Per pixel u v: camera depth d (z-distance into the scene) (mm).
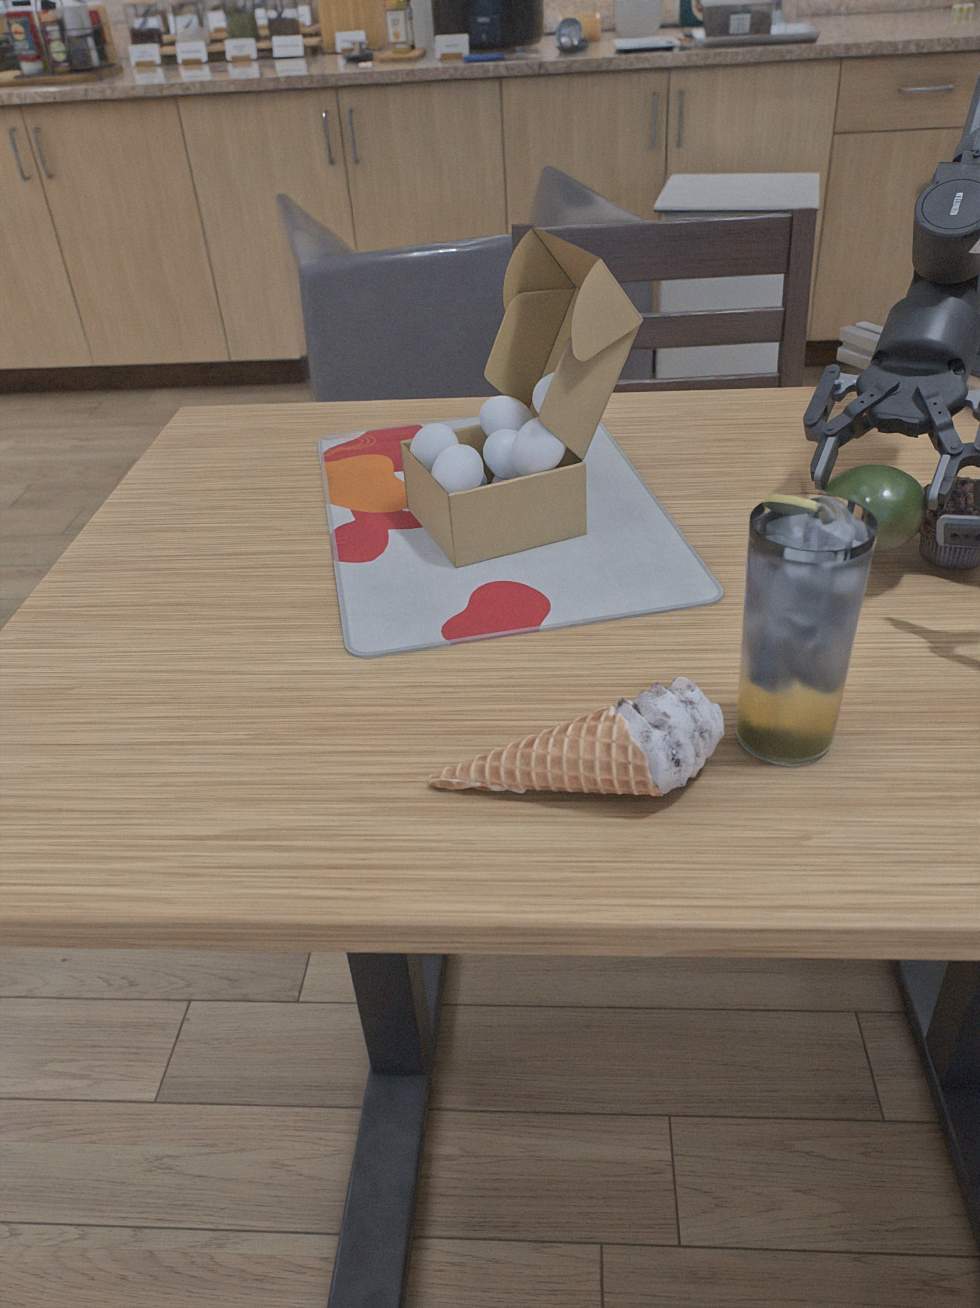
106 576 928
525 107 2864
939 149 2862
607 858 615
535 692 752
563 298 941
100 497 2820
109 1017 1438
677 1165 1223
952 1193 1178
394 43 2970
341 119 2910
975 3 3362
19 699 781
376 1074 1309
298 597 880
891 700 722
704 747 637
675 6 3223
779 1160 1221
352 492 1035
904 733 692
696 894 589
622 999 1415
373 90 2863
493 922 582
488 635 812
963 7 3147
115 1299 1136
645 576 871
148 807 674
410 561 914
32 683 798
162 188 3045
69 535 2645
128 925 601
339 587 885
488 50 3081
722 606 832
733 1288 1110
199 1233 1189
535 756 643
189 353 3332
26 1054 1397
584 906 586
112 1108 1324
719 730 640
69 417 3324
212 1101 1324
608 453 1076
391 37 2965
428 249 1942
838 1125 1252
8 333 3330
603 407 878
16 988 1488
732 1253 1139
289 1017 1421
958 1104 1233
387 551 932
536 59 2797
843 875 594
